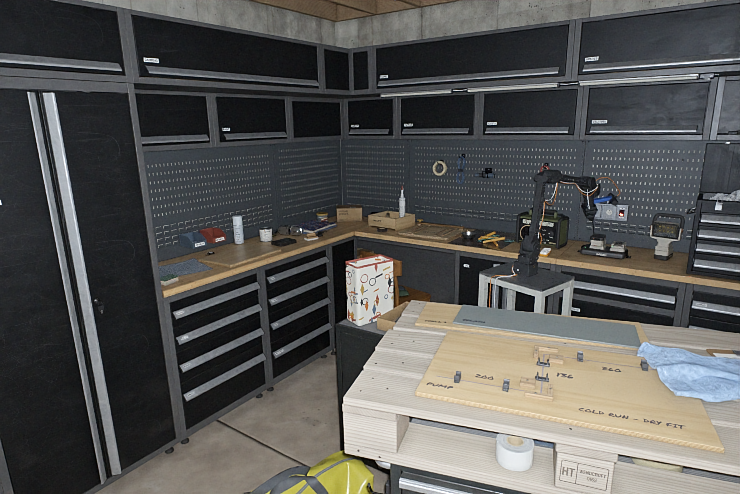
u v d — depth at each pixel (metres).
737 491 1.040
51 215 1.990
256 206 3.609
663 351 1.305
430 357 1.395
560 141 3.252
